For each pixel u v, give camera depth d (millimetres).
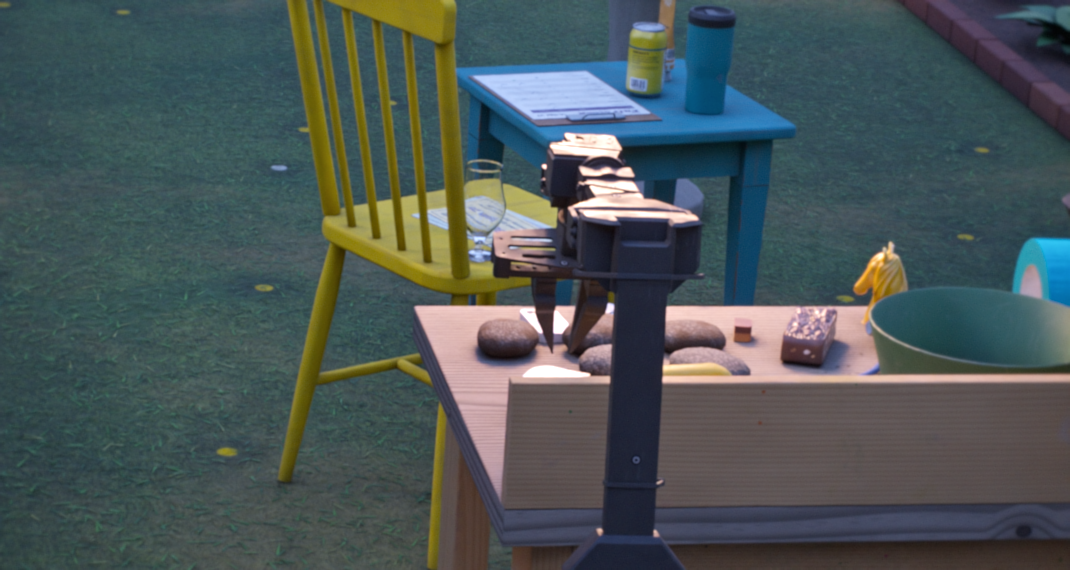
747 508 2772
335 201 4752
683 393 2723
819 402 2749
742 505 2770
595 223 2463
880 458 2778
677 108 5295
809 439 2760
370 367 4922
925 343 3077
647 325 2462
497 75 5414
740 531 2778
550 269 2861
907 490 2794
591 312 2875
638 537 2492
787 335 3136
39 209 6181
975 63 7806
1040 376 2793
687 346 3130
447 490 3240
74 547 4613
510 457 2714
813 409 2750
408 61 4414
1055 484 2819
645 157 5195
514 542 2742
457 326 3186
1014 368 2875
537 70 5482
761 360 3146
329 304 4800
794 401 2745
